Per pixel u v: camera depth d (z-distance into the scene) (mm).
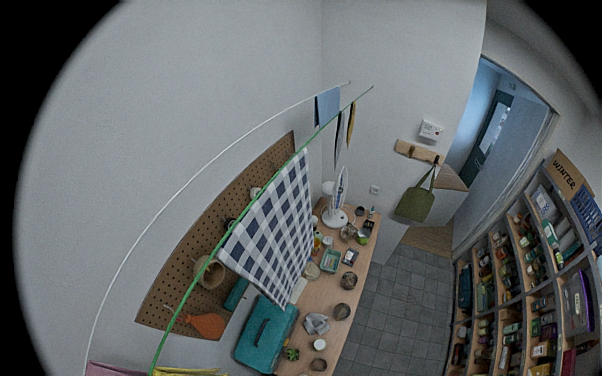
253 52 320
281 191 248
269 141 619
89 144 82
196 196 398
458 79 472
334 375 1395
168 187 304
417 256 2152
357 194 1402
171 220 339
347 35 505
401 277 1992
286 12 281
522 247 890
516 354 610
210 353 584
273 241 274
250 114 462
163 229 320
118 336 183
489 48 310
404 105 735
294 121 722
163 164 269
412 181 1103
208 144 370
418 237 2325
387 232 1616
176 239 367
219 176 455
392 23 373
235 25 201
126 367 179
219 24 165
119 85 81
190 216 397
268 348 707
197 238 419
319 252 1198
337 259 1185
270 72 433
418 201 1142
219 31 183
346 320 957
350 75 702
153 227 290
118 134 136
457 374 1081
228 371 755
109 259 181
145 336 272
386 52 527
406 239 2306
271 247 271
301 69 570
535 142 621
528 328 533
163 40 92
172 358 367
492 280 1359
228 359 742
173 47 125
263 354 688
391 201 1318
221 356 673
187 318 376
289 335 854
